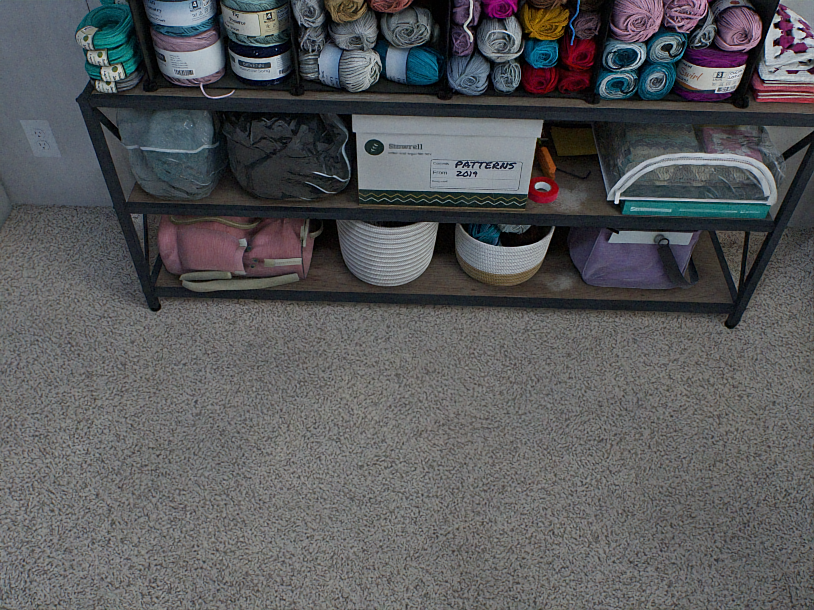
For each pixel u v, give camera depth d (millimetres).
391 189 1756
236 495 1683
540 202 1807
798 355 1975
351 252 1939
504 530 1636
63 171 2236
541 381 1901
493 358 1954
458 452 1762
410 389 1880
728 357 1967
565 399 1870
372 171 1720
